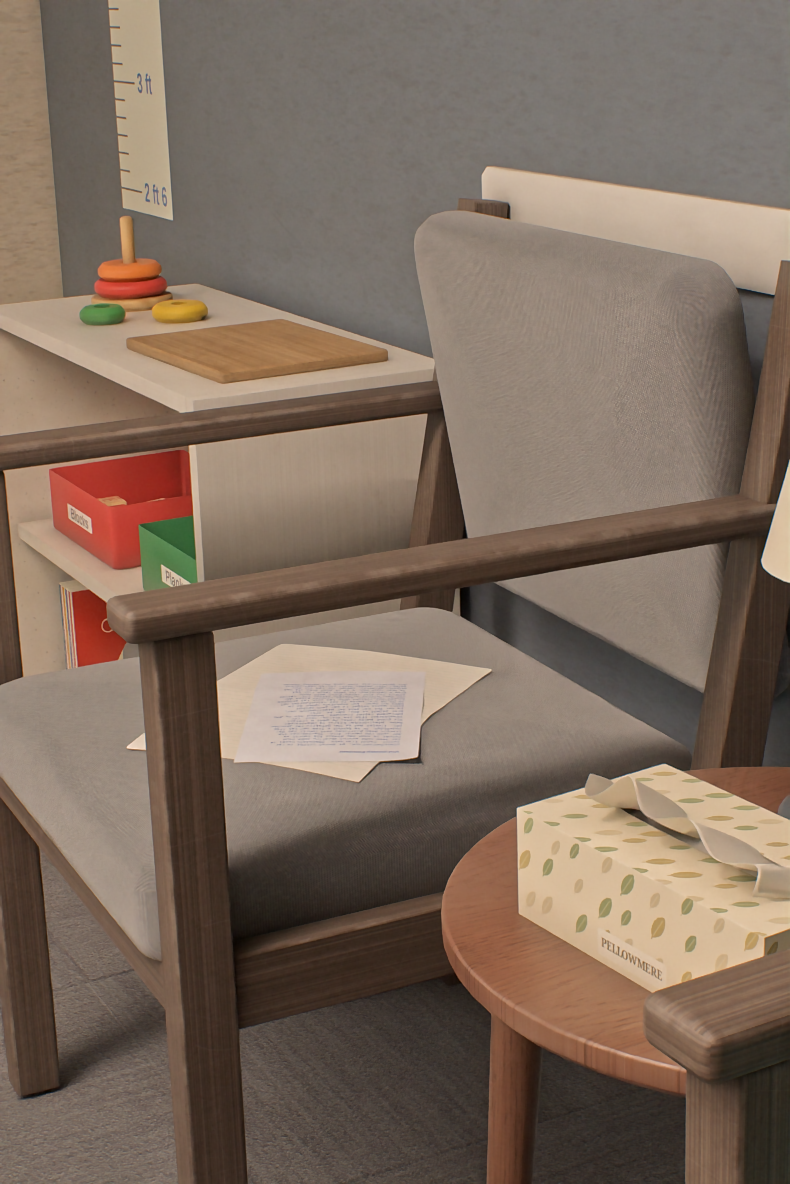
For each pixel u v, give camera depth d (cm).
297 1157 195.0
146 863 152.8
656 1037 85.3
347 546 218.9
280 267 259.8
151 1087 208.0
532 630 217.4
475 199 204.9
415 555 149.0
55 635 282.0
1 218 331.3
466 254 187.8
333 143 240.6
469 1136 197.5
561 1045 116.3
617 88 186.9
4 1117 203.6
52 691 186.9
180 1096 151.6
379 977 155.7
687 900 115.4
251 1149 196.6
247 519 212.7
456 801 161.0
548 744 169.8
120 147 303.6
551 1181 189.8
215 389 211.4
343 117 237.1
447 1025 218.0
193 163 279.8
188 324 249.5
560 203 196.1
